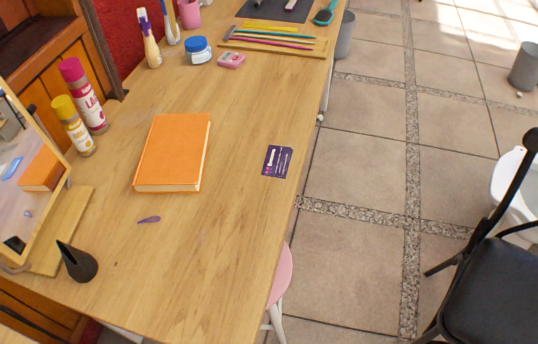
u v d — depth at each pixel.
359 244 1.491
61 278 0.601
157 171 0.727
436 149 1.849
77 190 0.717
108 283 0.599
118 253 0.639
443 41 2.619
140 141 0.830
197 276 0.614
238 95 0.938
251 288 0.600
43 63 0.732
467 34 2.723
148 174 0.722
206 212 0.701
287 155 0.796
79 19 0.813
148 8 1.180
